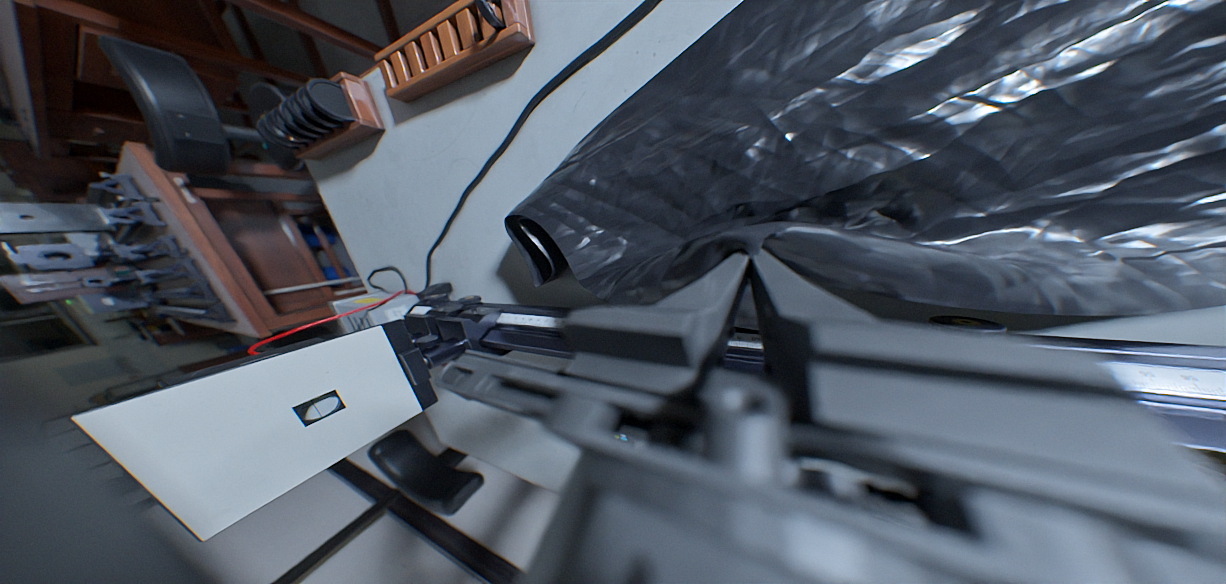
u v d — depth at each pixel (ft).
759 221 0.620
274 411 0.560
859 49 0.501
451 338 0.900
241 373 0.522
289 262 5.279
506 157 0.942
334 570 2.760
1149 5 0.381
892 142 0.477
